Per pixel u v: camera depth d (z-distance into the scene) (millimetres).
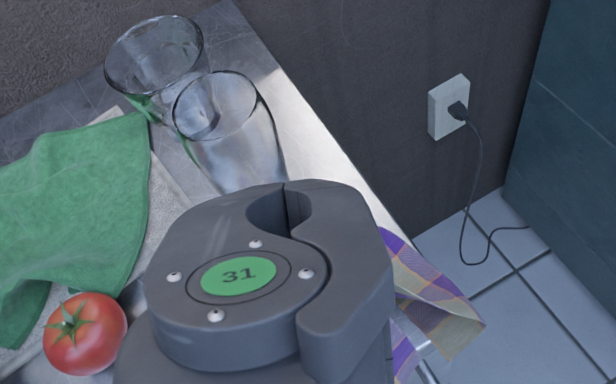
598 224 990
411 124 949
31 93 551
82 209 454
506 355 1177
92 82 546
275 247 134
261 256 131
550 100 926
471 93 968
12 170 497
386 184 1074
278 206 192
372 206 403
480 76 939
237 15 551
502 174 1328
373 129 903
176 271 129
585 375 1124
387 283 116
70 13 508
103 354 353
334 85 770
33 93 552
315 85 750
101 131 497
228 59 520
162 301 116
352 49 731
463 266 1299
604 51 751
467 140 1099
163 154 475
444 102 899
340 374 100
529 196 1182
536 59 903
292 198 188
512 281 1256
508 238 1311
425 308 354
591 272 1106
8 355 400
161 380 108
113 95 529
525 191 1187
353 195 163
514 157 1152
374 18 707
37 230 452
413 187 1143
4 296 375
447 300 327
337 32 694
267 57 510
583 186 970
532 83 949
